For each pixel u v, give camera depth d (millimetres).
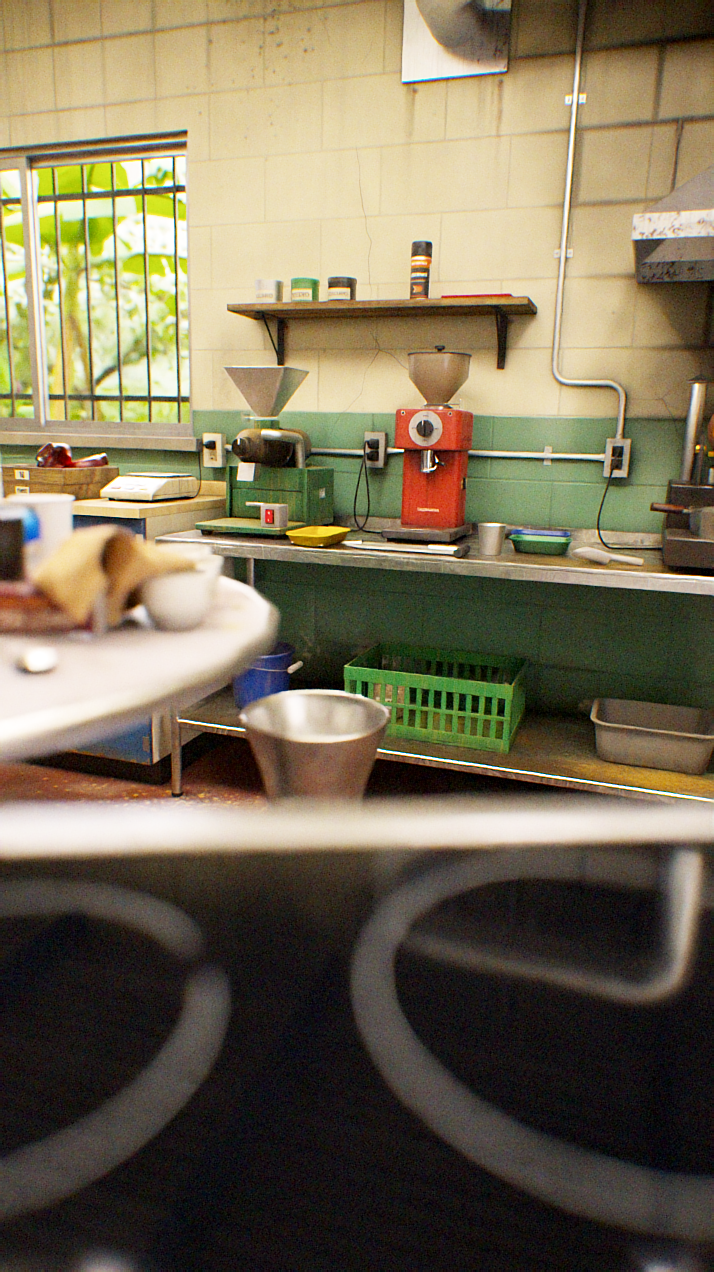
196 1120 257
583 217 2437
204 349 2910
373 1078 276
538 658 2755
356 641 2955
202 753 2945
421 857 423
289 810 465
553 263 2489
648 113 2330
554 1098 270
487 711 2681
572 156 2398
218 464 2937
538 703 2787
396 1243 220
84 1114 258
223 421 2943
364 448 2646
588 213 2431
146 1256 214
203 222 2814
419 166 2554
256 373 2459
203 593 936
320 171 2654
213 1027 298
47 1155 243
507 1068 282
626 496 2560
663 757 2247
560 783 2198
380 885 395
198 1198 231
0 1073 274
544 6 2357
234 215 2775
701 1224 228
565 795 2714
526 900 386
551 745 2425
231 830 439
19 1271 210
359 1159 245
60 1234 220
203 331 2897
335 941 350
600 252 2442
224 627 958
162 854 418
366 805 2598
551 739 2474
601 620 2663
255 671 2592
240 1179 237
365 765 1251
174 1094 267
